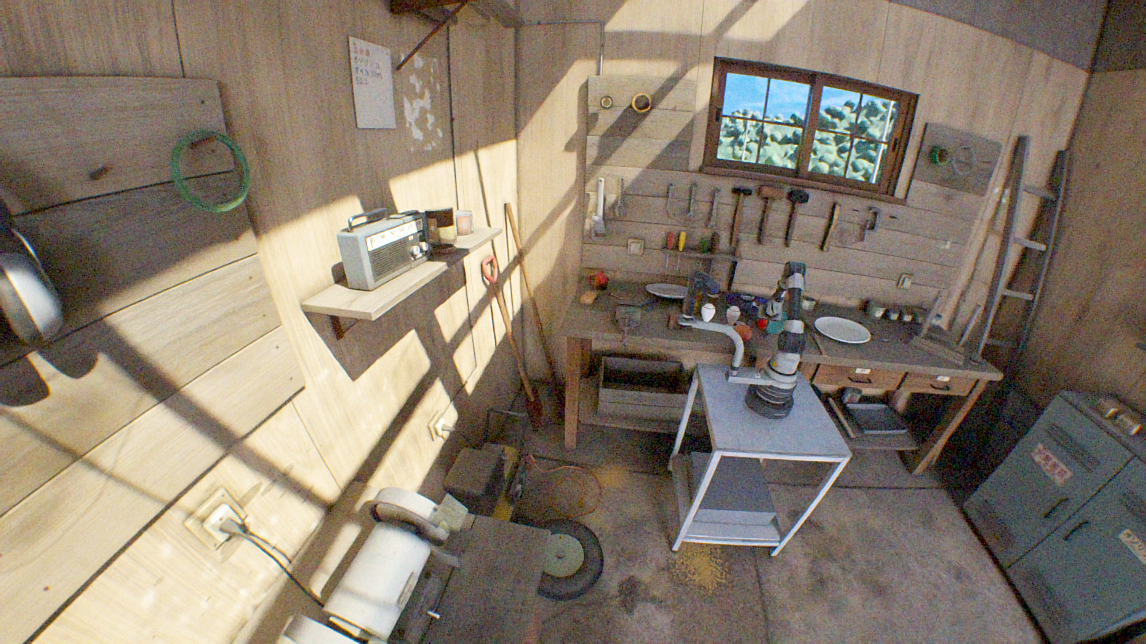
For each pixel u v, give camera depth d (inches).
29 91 6.26
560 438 78.20
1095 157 36.70
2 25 4.80
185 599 14.10
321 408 27.44
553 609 45.34
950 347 53.82
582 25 55.17
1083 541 27.62
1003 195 51.19
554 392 92.97
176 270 14.28
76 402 9.60
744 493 53.83
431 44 34.66
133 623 10.79
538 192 72.45
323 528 26.33
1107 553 23.78
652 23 53.08
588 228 73.62
